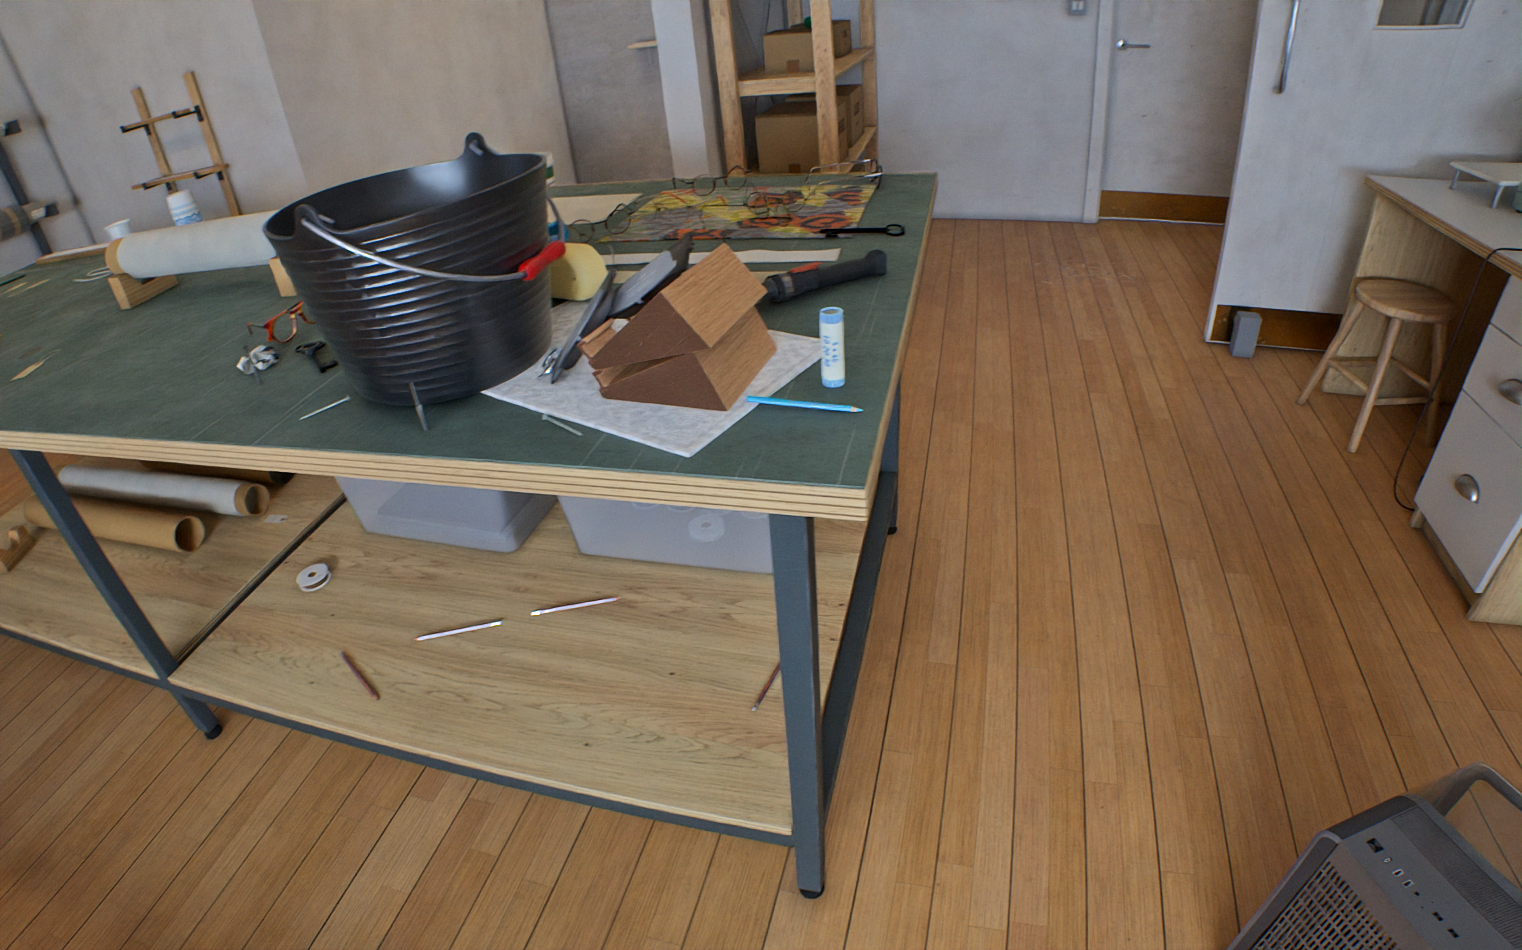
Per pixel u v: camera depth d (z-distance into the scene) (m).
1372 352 2.266
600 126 5.591
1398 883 0.718
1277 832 1.217
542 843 1.403
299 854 1.411
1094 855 1.252
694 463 0.727
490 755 1.316
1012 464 2.241
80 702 1.804
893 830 1.351
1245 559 1.796
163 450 0.934
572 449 0.772
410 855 1.399
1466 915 0.677
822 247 1.211
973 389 2.629
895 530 2.041
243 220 1.352
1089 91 3.676
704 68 2.747
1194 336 2.820
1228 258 2.558
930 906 1.224
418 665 1.514
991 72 3.771
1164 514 1.976
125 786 1.569
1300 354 2.634
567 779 1.261
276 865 1.392
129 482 2.128
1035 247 3.782
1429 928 0.674
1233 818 1.257
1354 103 2.126
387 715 1.411
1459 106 2.026
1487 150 2.065
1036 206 4.112
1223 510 1.959
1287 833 1.211
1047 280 3.398
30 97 3.520
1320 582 1.693
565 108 5.575
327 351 1.092
